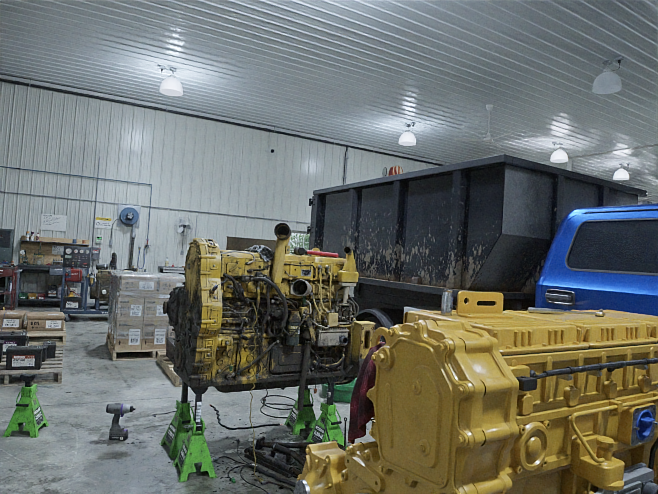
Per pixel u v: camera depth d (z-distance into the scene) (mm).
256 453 3447
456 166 4590
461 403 1015
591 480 1232
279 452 3413
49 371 4764
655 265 4637
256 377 3277
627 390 1430
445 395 1045
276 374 3437
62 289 8398
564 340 1316
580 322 1441
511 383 1059
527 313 1630
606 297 3392
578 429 1307
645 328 1547
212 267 3087
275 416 4315
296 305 3515
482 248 4338
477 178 4449
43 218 10421
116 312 6072
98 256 10893
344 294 3616
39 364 4795
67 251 8388
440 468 1041
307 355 3468
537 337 1279
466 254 4508
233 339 3268
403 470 1141
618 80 7293
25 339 5371
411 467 1126
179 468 3080
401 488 1181
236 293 3216
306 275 3492
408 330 1204
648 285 3161
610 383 1371
